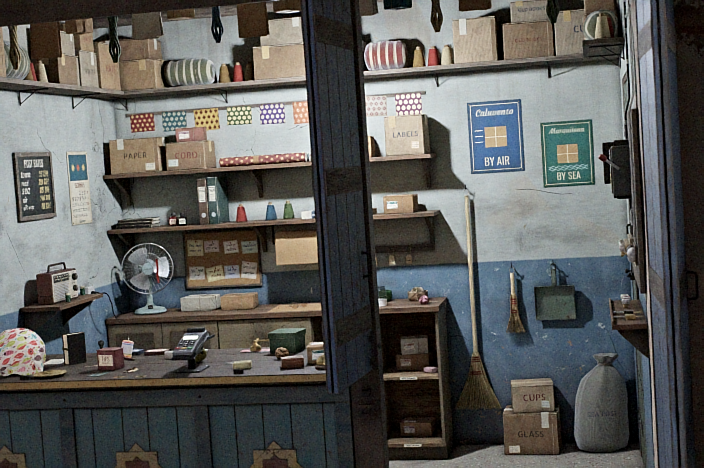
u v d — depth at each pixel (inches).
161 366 195.48
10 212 224.98
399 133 254.83
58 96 248.00
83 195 257.26
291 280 271.46
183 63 263.45
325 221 159.29
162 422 186.88
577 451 254.16
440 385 252.42
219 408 184.82
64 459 190.15
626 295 200.92
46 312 227.01
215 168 262.56
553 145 257.17
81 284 254.33
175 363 197.59
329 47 163.31
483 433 265.35
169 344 263.12
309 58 158.13
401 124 254.62
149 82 262.99
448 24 259.76
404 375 255.15
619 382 251.28
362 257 174.56
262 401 182.70
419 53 254.80
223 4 179.55
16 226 227.03
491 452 258.10
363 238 175.53
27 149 233.10
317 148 160.37
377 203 266.06
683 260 161.12
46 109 242.19
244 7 193.75
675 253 147.64
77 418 189.73
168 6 181.30
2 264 220.91
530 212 259.42
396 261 266.23
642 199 179.82
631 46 177.70
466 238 262.67
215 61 270.98
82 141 258.60
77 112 256.83
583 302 258.66
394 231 265.78
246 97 270.19
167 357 202.62
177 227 265.41
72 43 240.86
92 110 264.67
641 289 177.43
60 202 246.34
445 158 262.21
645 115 161.49
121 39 275.08
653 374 171.20
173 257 276.73
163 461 187.37
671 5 159.09
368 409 178.98
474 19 247.54
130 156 267.02
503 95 258.59
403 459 256.54
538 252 259.75
